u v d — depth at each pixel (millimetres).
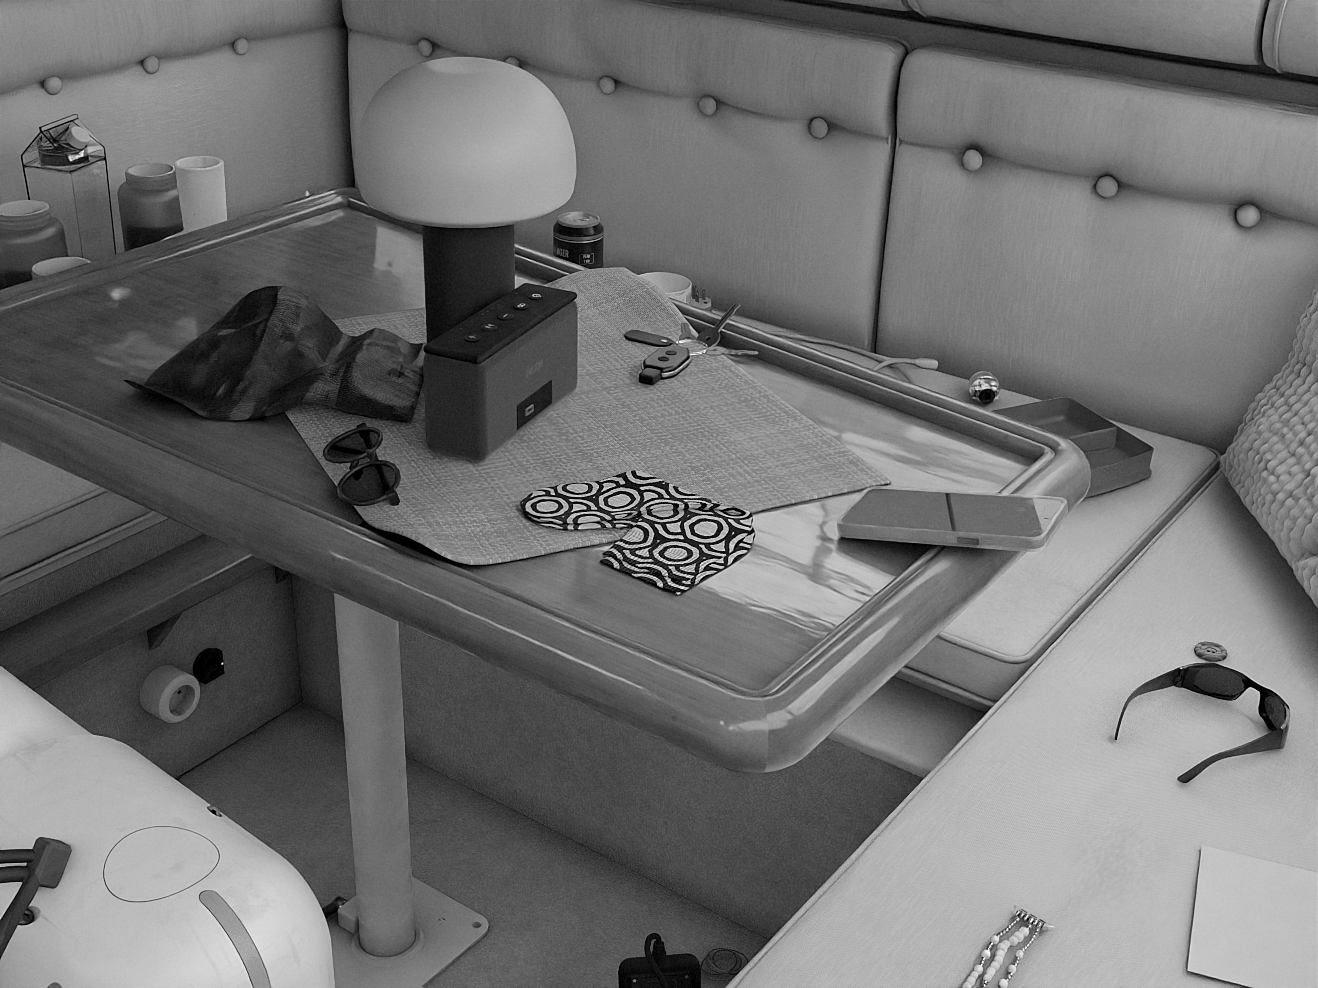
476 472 1272
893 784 1623
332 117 2681
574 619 1066
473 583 1097
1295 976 1160
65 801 732
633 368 1465
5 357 1452
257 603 2069
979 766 1378
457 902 1851
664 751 1804
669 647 1061
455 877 1896
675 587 1124
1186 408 1988
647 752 1821
